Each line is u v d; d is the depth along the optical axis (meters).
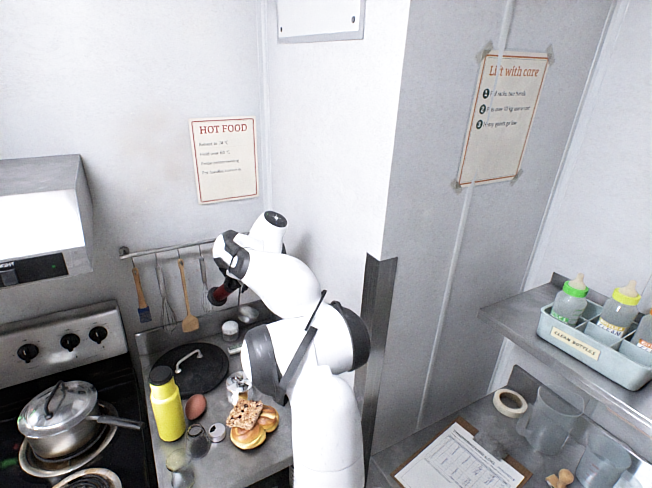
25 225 0.710
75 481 0.950
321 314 0.627
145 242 1.229
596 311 0.881
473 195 0.881
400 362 1.026
